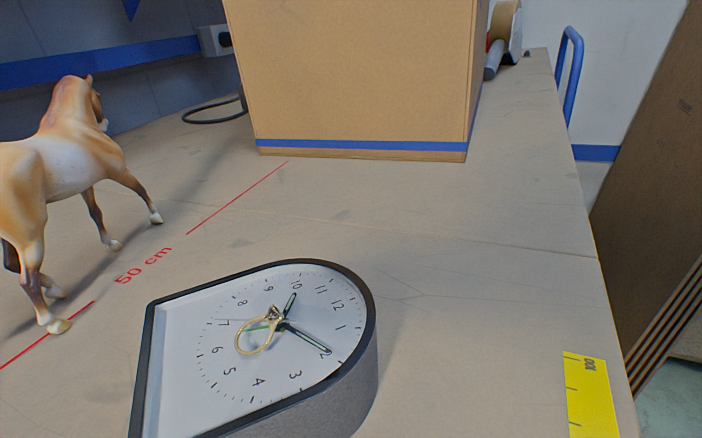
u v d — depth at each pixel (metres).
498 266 0.271
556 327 0.217
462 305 0.241
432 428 0.174
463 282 0.260
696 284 0.713
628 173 1.107
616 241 1.068
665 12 1.099
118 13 0.804
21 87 0.664
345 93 0.448
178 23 0.945
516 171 0.407
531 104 0.629
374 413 0.184
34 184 0.235
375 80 0.427
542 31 1.243
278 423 0.140
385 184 0.414
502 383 0.190
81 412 0.202
